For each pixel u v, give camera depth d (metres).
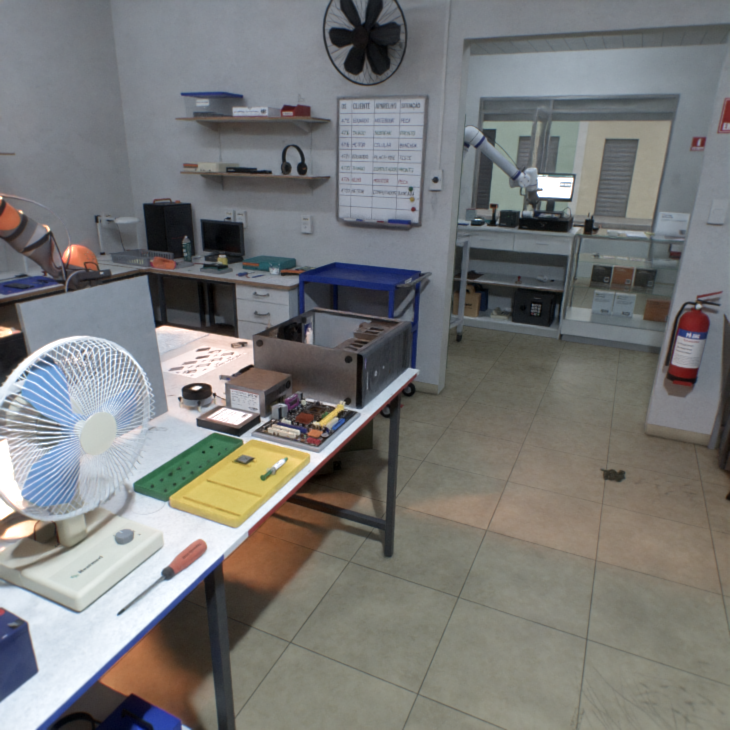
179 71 3.979
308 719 1.643
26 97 3.610
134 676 1.764
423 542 2.410
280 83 3.697
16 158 3.616
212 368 2.042
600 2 2.861
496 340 5.117
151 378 1.601
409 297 3.787
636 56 6.790
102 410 0.994
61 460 0.940
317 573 2.217
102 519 1.128
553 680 1.784
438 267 3.639
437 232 3.571
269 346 1.807
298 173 3.630
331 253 3.926
